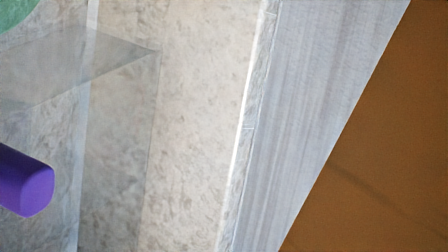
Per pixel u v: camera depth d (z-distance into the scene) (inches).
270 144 16.63
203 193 16.89
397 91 2.54
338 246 2.53
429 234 2.25
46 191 11.99
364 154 2.57
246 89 15.50
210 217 17.03
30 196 11.64
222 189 16.61
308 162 16.33
